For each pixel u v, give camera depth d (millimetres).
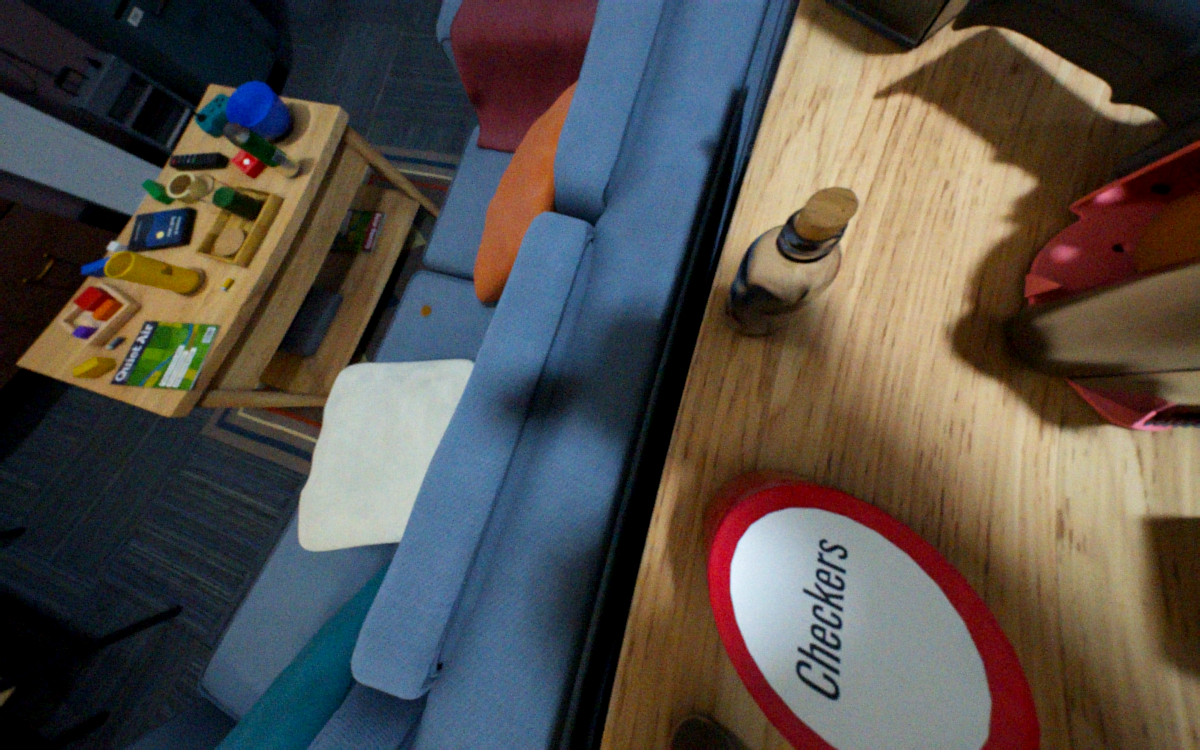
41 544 1586
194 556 1404
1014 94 195
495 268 607
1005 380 165
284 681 541
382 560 727
